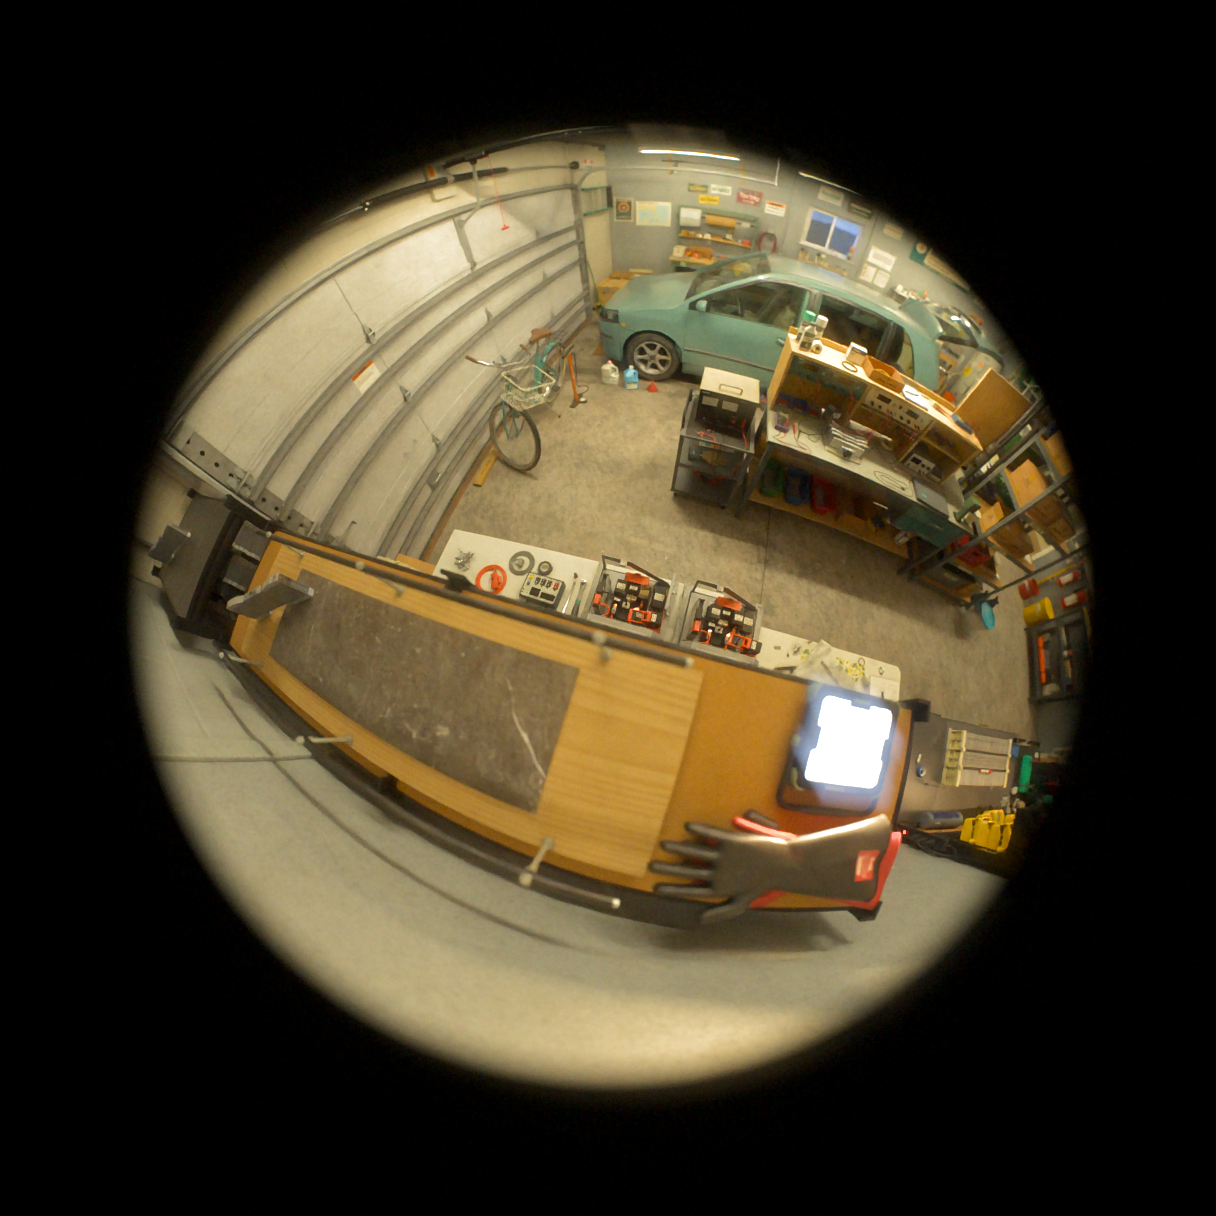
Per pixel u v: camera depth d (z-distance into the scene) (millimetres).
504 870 282
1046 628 1664
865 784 365
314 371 970
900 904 368
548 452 2722
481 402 2408
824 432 1567
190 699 299
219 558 487
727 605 1306
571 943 289
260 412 793
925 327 1414
